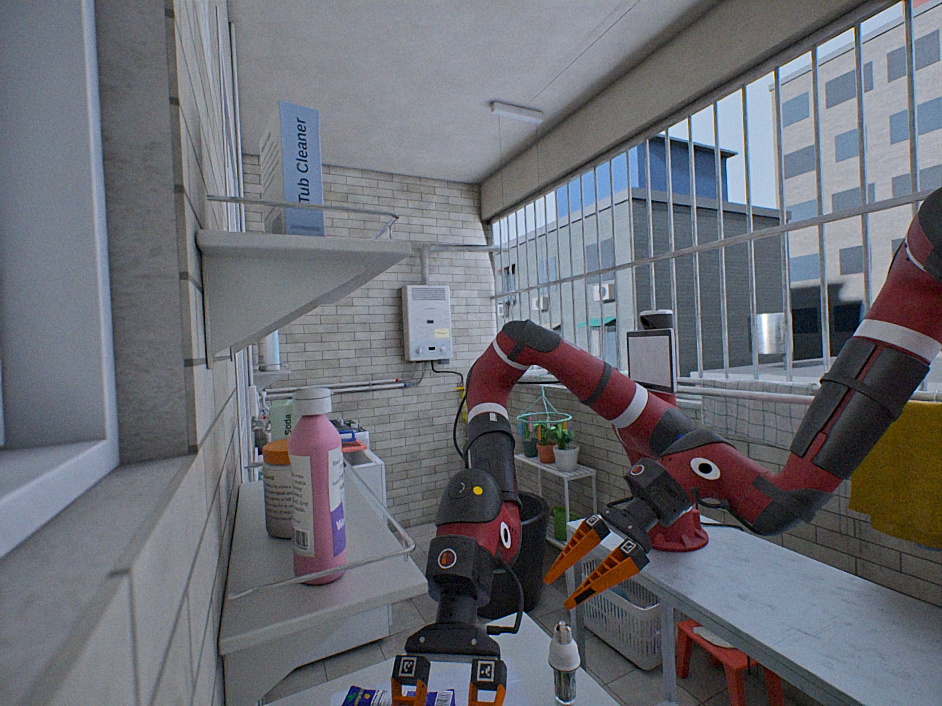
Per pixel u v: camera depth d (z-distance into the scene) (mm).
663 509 700
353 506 682
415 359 3327
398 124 2670
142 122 316
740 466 689
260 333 804
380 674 747
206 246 379
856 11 1451
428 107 2495
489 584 562
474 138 2901
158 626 187
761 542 1135
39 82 275
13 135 269
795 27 1561
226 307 423
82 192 283
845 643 761
